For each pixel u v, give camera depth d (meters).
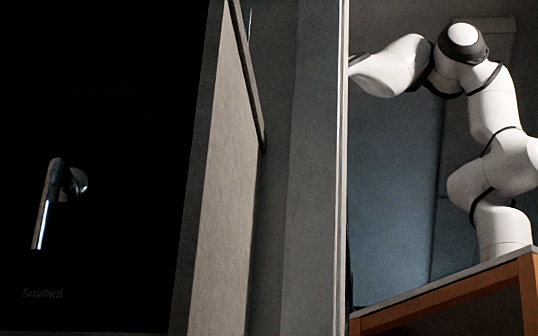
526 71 3.531
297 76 1.310
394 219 4.638
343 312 1.203
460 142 3.856
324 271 1.135
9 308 0.835
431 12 3.274
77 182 0.897
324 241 1.158
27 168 0.921
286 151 1.260
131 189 0.890
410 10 3.272
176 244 1.016
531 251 1.488
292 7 1.406
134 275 0.842
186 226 0.823
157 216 0.931
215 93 0.908
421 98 3.727
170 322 0.773
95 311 0.823
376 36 3.408
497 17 3.265
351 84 3.676
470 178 1.932
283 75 1.335
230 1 0.991
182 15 1.016
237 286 1.034
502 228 1.815
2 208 0.897
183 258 0.805
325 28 1.354
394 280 5.278
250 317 1.130
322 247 1.153
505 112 1.968
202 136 0.876
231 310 0.991
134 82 1.131
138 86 0.961
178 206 1.028
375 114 3.847
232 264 1.001
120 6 1.009
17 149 0.935
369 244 4.900
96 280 0.840
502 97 1.991
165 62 1.092
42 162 0.922
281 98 1.312
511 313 1.711
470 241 4.634
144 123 0.933
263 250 1.179
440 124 3.880
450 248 4.717
